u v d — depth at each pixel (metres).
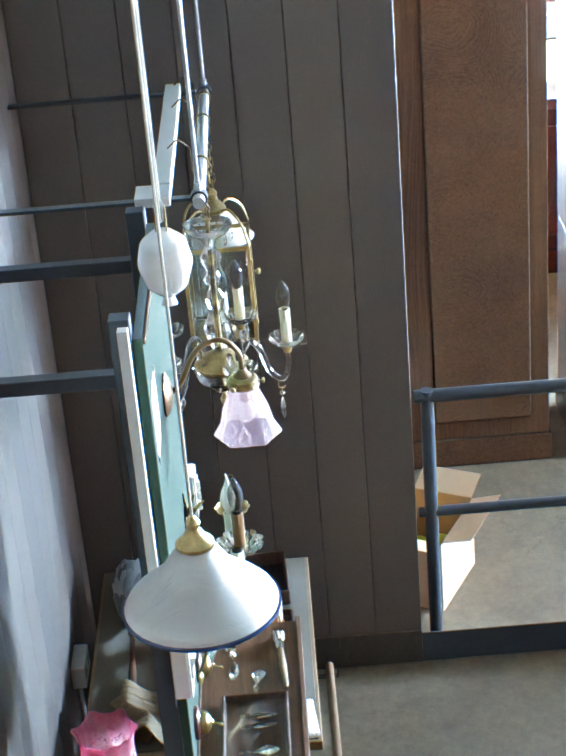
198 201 3.525
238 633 2.480
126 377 2.936
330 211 4.631
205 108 4.124
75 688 4.637
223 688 3.734
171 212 4.617
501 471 6.385
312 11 4.381
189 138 4.524
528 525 6.014
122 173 4.562
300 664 3.774
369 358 4.836
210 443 4.944
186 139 4.525
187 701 3.317
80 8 4.358
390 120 4.520
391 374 4.861
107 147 4.528
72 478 4.970
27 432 4.210
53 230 4.629
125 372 2.931
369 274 4.719
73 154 4.533
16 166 4.380
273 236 4.658
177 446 3.608
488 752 4.886
